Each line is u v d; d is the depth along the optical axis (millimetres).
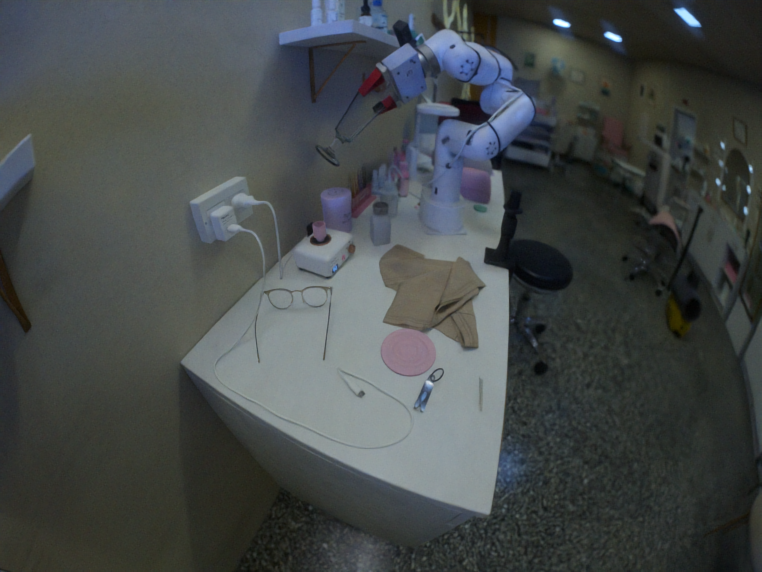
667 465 678
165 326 389
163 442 396
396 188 1022
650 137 3435
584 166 5085
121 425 308
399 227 780
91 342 258
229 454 592
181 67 292
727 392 713
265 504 794
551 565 582
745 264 849
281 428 349
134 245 311
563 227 2523
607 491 734
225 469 580
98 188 237
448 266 632
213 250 464
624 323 1461
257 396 386
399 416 366
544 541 666
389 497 341
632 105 4004
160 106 287
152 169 310
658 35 1422
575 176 4229
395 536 610
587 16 2633
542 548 647
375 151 1080
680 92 1934
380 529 608
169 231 366
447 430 347
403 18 999
